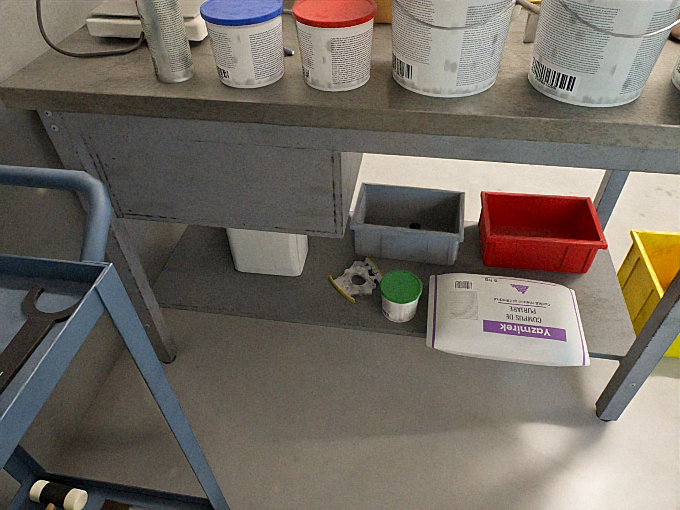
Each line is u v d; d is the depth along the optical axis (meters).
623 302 1.289
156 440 1.284
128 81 0.848
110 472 1.228
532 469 1.208
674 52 0.878
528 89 0.792
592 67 0.706
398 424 1.299
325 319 1.273
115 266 1.174
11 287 0.552
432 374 1.403
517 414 1.311
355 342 1.488
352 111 0.770
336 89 0.798
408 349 1.465
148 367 0.630
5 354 0.480
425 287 1.343
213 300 1.328
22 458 1.002
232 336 1.515
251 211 1.027
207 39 0.973
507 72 0.837
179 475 1.218
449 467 1.216
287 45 0.942
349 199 1.078
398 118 0.765
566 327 1.135
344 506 1.158
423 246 1.364
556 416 1.304
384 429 1.290
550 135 0.744
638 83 0.730
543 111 0.741
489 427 1.287
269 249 1.319
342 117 0.779
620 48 0.680
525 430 1.279
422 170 2.112
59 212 1.161
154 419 1.326
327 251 1.452
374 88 0.807
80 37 0.996
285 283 1.365
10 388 0.460
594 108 0.744
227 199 1.015
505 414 1.312
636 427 1.278
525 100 0.766
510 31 0.965
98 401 1.368
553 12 0.706
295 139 0.856
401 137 0.820
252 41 0.764
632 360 1.125
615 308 1.275
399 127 0.775
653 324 1.047
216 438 1.284
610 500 1.153
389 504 1.159
